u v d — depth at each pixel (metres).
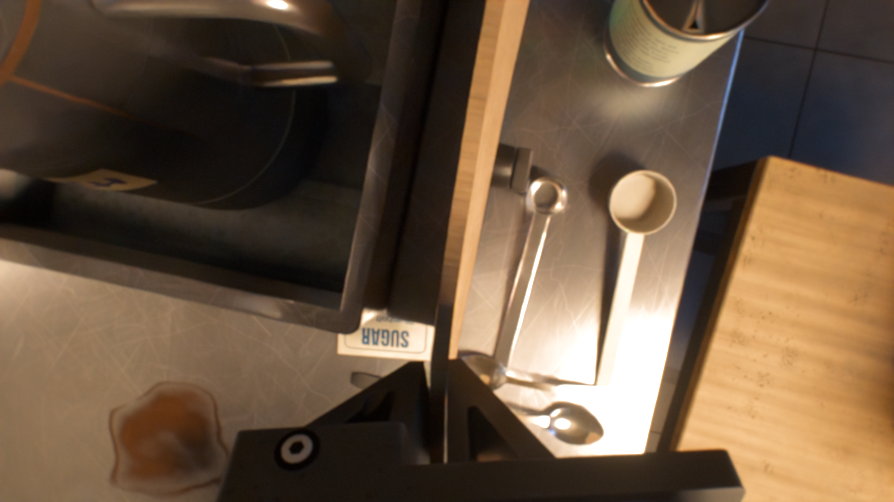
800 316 0.403
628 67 0.391
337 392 0.446
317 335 0.444
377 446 0.099
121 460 0.465
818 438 0.408
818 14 1.197
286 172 0.336
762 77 1.214
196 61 0.220
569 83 0.415
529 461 0.095
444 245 0.346
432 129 0.342
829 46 1.199
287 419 0.451
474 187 0.182
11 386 0.469
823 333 0.403
